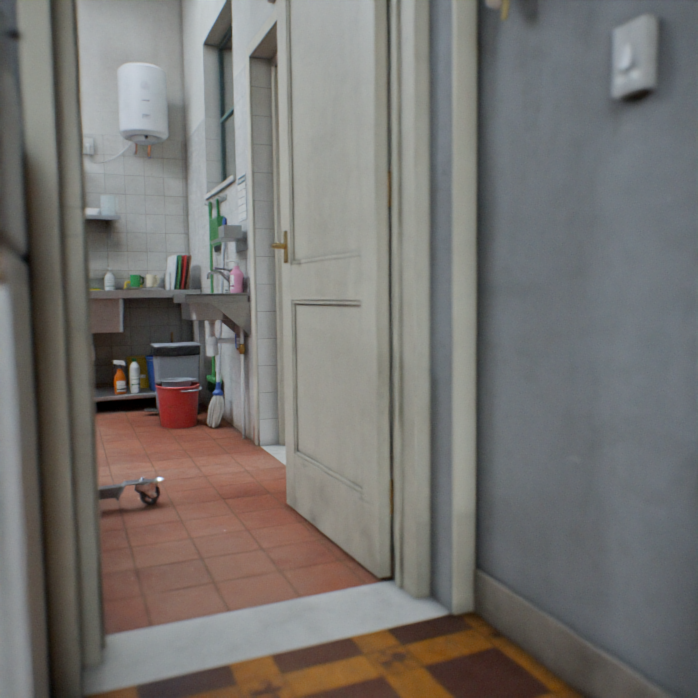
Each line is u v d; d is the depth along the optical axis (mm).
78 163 1449
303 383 2496
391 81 1861
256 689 1444
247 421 4018
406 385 1857
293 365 2563
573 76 1371
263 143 3660
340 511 2207
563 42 1394
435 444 1814
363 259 1967
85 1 5164
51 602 1374
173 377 4735
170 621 1751
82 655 1526
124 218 5386
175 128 5488
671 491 1191
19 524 851
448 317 1725
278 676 1492
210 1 4454
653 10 1182
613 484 1318
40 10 1290
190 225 5503
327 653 1586
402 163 1823
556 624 1476
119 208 5366
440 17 1698
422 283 1796
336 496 2232
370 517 2003
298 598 1876
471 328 1718
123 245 5398
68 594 1385
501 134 1602
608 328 1313
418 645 1617
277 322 3744
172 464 3388
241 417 4155
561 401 1447
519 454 1591
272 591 1921
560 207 1424
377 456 1943
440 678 1477
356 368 2073
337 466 2242
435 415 1808
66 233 1450
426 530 1856
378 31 1849
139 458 3522
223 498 2808
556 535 1481
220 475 3170
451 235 1694
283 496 2827
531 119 1498
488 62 1637
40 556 1272
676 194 1155
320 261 2264
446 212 1712
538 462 1527
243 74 3759
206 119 4800
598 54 1306
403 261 1842
